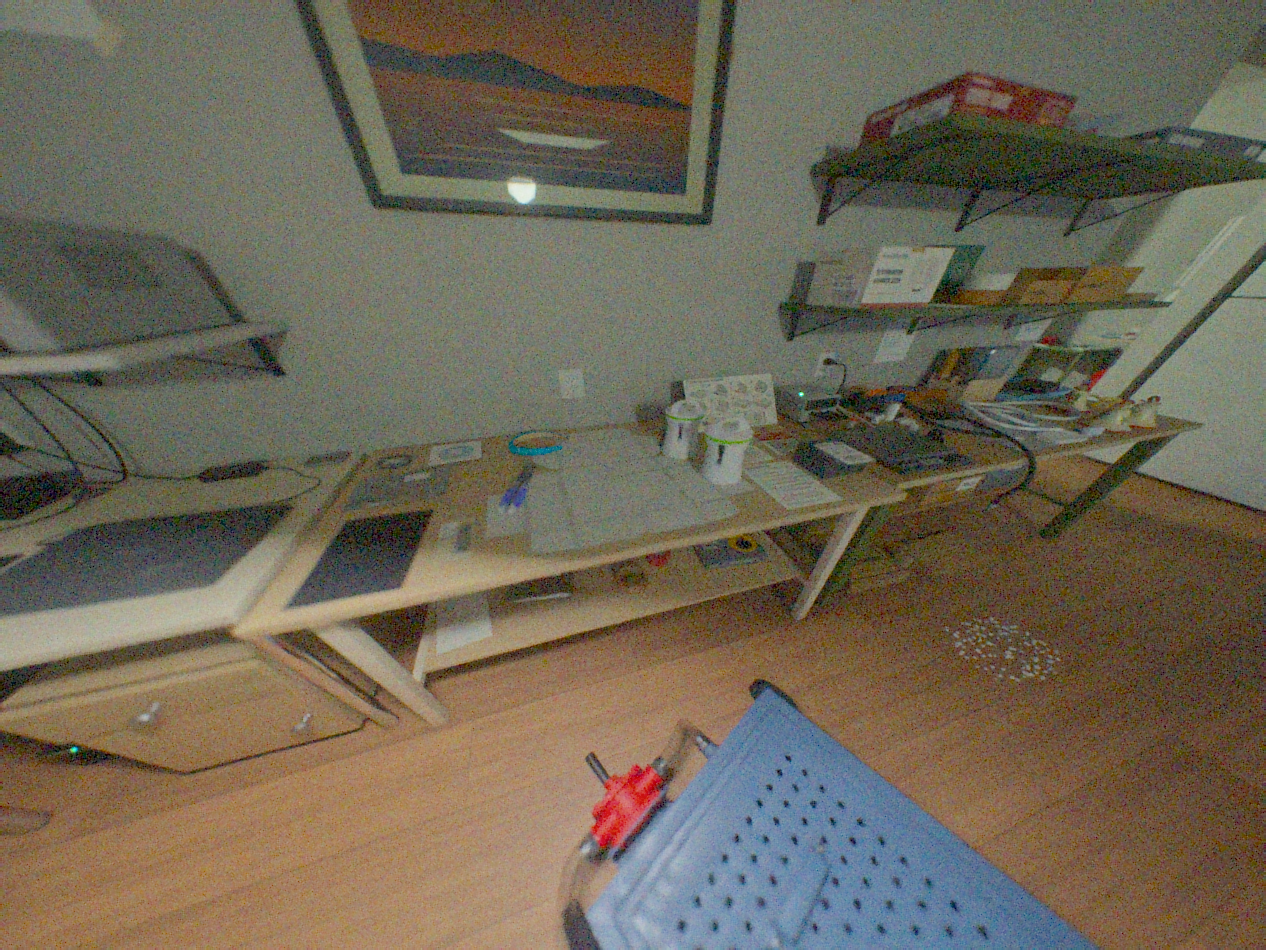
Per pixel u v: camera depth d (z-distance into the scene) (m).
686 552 1.199
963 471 0.888
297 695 0.714
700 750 0.804
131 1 0.506
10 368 0.414
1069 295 1.045
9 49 0.502
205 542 0.616
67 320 0.439
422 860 0.705
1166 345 1.896
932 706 0.958
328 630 0.582
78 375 0.726
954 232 1.113
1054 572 1.394
